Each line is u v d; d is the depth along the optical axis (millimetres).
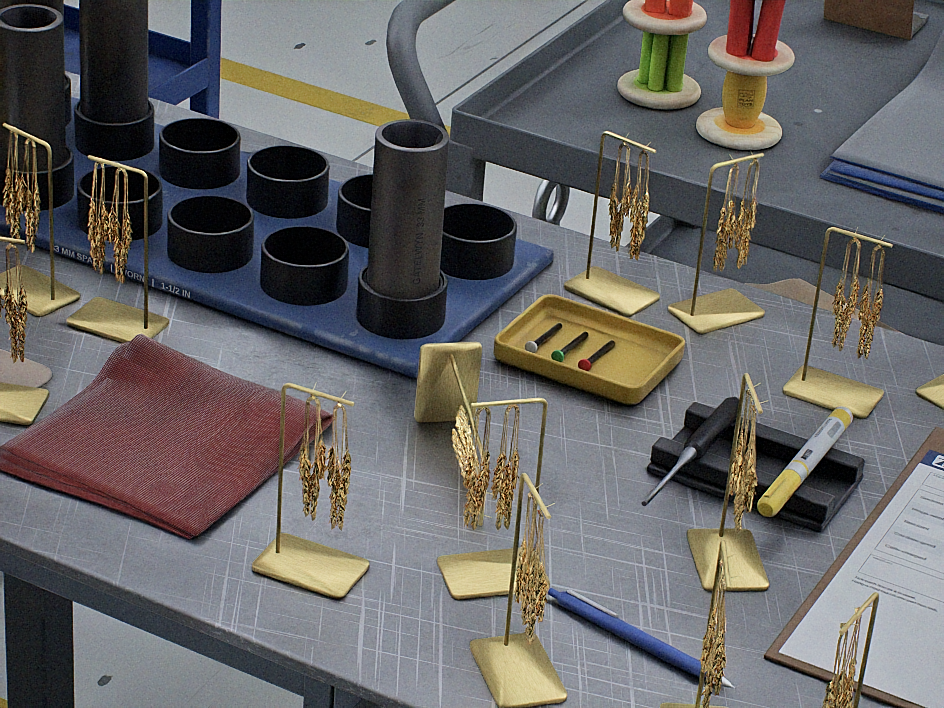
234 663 1558
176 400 1681
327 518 1590
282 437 1500
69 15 3186
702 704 1451
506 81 2280
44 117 1872
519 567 1426
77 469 1604
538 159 2171
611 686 1459
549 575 1553
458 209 1894
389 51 2211
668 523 1613
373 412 1706
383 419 1699
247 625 1485
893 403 1767
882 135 2248
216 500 1589
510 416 1714
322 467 1500
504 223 1890
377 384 1739
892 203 2162
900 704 1459
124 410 1670
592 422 1715
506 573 1545
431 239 1746
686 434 1699
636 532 1602
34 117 1869
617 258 1930
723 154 2224
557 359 1773
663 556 1580
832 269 2764
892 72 2415
